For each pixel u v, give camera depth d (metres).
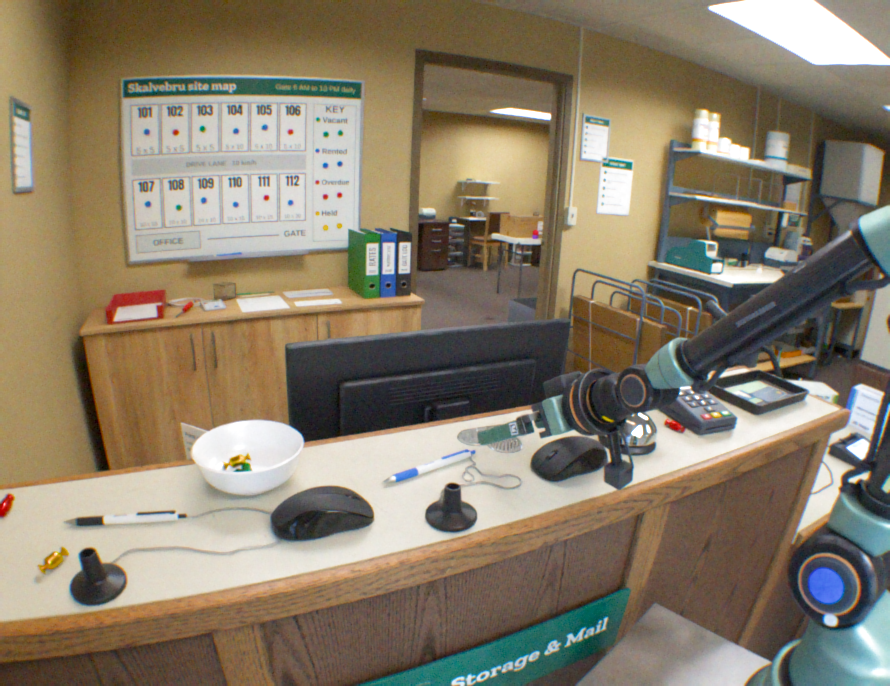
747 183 4.070
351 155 2.667
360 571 0.485
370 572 0.488
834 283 0.319
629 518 0.689
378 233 2.559
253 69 2.316
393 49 2.567
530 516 0.581
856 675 0.288
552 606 0.683
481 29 2.720
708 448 0.739
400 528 0.551
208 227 2.478
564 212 3.367
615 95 3.236
